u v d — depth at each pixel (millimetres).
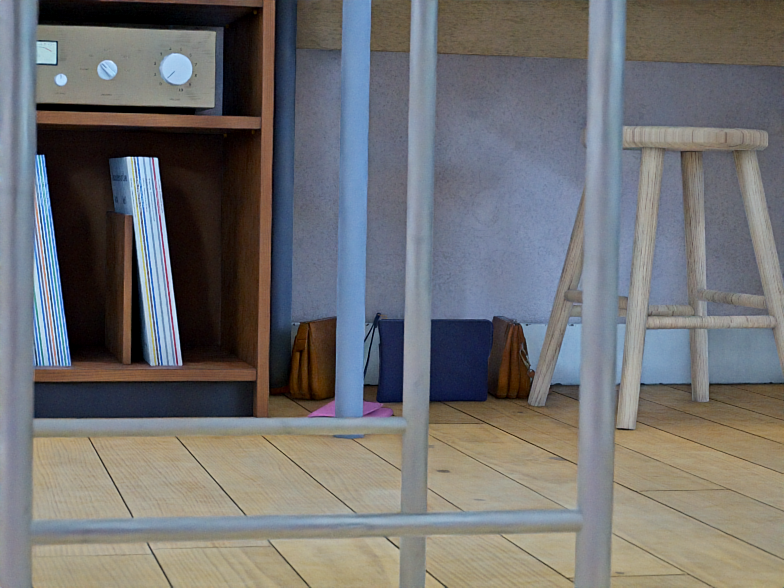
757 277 3521
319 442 2617
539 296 3427
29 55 1036
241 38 3022
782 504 2180
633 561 1831
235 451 2514
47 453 2461
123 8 2895
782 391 3400
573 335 3427
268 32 2823
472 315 3400
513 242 3409
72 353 3039
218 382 2869
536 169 3411
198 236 3213
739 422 2936
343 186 2648
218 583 1694
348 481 2283
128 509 2067
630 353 2832
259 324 2847
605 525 1127
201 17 3031
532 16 3319
